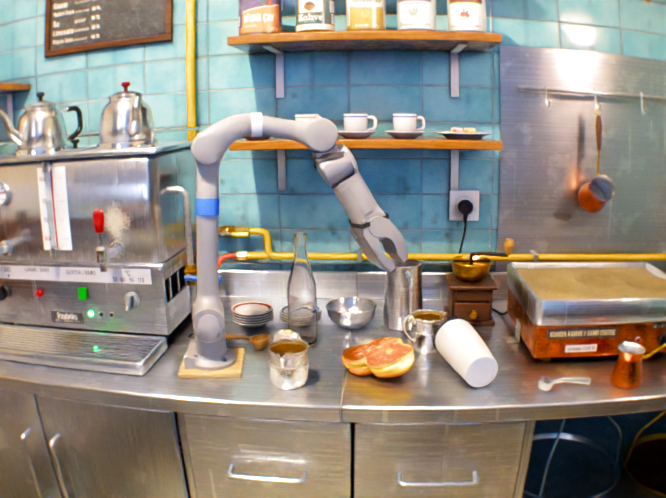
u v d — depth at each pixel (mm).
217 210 1121
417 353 1252
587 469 1332
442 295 1609
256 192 1611
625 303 1095
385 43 1347
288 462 1069
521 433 1014
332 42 1327
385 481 1061
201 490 1107
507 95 1484
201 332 1119
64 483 1105
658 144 1467
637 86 1437
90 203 1230
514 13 1434
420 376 1137
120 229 1237
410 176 1563
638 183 1499
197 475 1099
